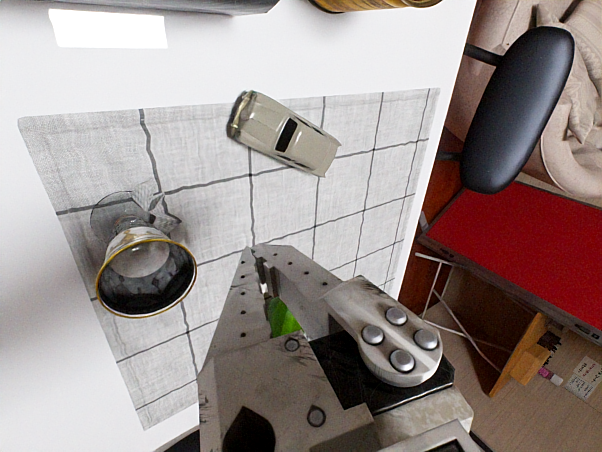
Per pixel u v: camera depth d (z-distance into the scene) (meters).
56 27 0.148
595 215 1.501
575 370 1.821
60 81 0.157
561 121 0.837
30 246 0.181
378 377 0.083
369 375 0.085
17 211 0.171
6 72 0.145
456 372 1.966
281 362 0.086
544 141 0.883
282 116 0.211
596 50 0.940
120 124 0.179
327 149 0.234
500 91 0.557
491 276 1.578
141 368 0.266
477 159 0.600
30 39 0.145
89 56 0.159
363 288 0.101
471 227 1.760
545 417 1.742
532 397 1.840
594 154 1.117
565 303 1.374
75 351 0.226
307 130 0.215
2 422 0.219
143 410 0.289
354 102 0.268
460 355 2.075
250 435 0.085
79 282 0.206
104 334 0.232
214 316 0.286
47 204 0.177
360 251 0.374
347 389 0.082
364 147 0.299
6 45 0.142
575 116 0.826
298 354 0.087
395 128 0.313
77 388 0.240
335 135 0.273
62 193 0.178
